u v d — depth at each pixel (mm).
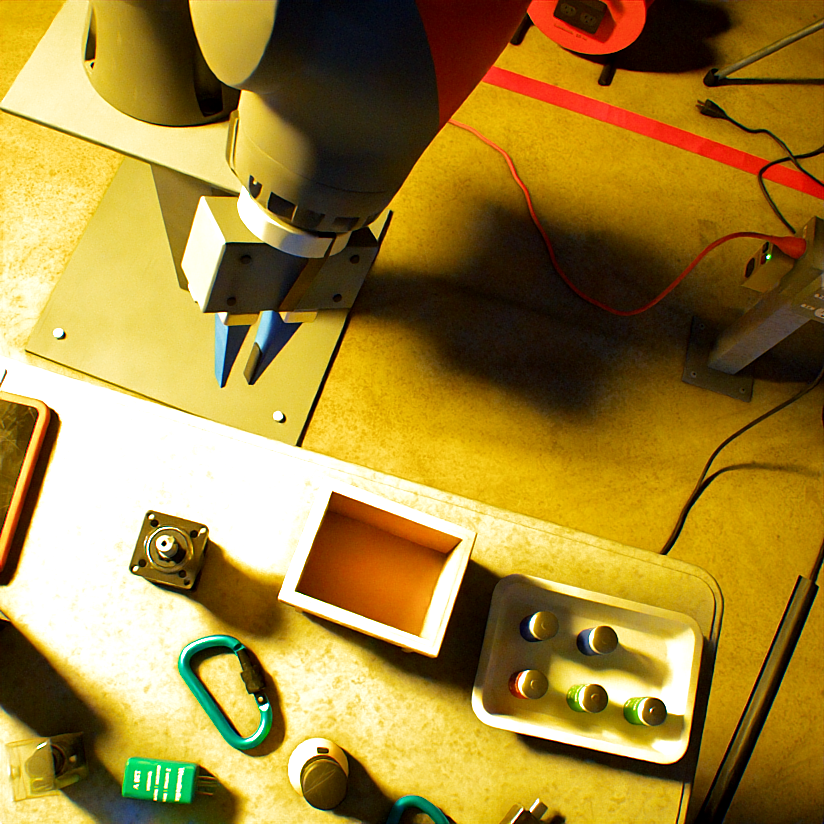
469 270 1780
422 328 1730
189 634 804
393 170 471
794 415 1802
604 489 1694
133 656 790
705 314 1836
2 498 798
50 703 768
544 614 805
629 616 852
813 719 1629
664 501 1706
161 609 806
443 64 411
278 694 801
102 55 978
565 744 827
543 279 1800
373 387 1681
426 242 1783
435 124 455
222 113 1039
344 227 500
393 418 1670
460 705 823
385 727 807
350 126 431
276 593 826
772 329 1586
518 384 1727
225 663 801
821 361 1848
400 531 830
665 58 2014
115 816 750
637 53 2006
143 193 1708
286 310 564
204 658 800
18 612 785
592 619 860
